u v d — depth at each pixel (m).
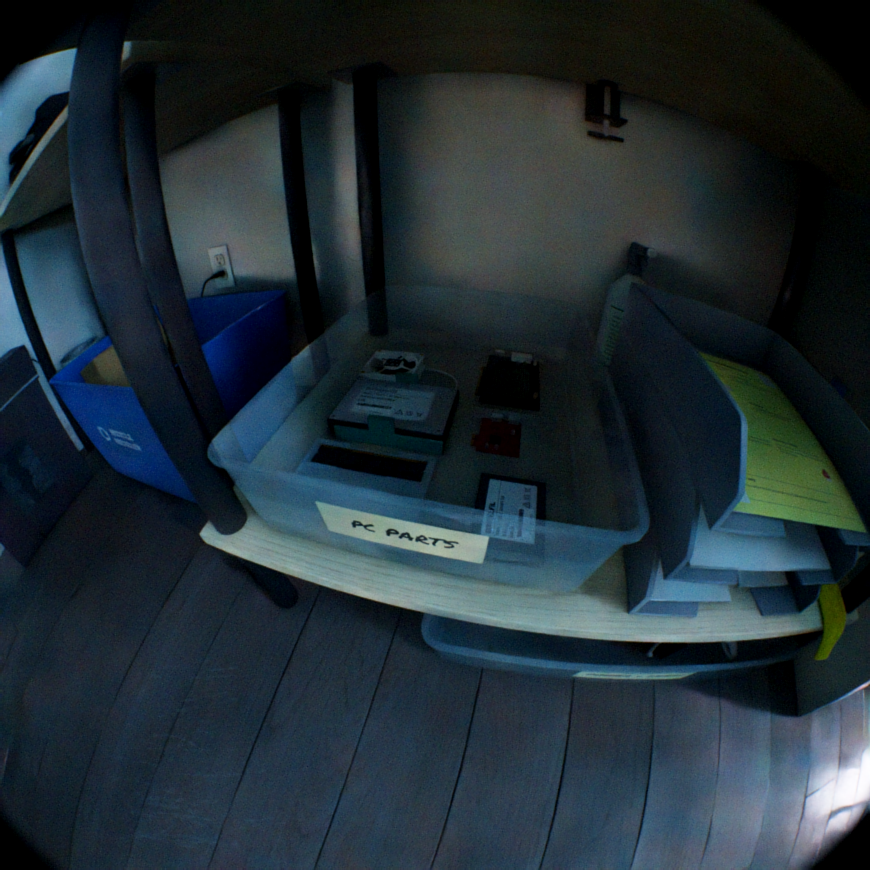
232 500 0.315
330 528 0.286
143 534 0.542
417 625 0.453
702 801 0.199
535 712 0.355
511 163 0.466
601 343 0.526
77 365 0.525
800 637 0.259
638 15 0.083
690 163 0.354
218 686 0.362
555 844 0.213
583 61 0.230
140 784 0.213
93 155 0.085
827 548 0.196
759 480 0.193
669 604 0.258
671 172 0.382
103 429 0.507
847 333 0.273
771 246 0.379
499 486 0.353
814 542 0.206
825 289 0.311
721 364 0.337
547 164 0.451
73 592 0.418
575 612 0.268
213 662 0.388
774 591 0.242
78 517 0.553
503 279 0.623
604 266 0.549
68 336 0.621
